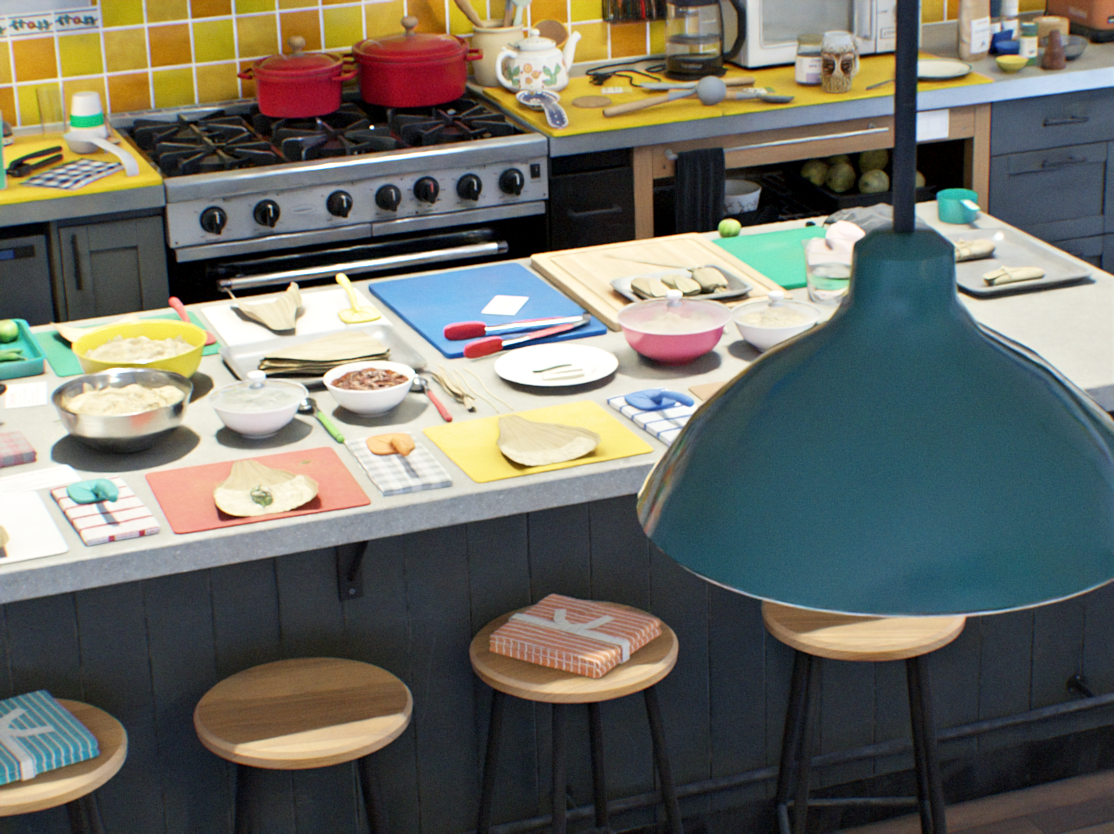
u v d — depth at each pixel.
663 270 4.811
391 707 3.825
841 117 6.223
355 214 5.866
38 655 4.041
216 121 6.155
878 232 1.652
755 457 1.627
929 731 4.085
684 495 1.662
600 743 4.239
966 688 4.725
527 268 4.919
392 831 4.381
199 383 4.352
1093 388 4.199
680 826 4.096
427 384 4.273
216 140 6.153
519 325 4.505
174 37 6.272
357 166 5.817
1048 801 4.800
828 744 4.653
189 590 4.098
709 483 1.645
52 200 5.590
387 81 6.172
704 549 1.626
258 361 4.445
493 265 4.902
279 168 5.771
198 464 3.994
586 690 3.873
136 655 4.102
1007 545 1.571
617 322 4.532
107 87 6.253
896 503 1.574
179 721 4.168
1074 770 4.877
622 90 6.317
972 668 4.715
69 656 4.061
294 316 4.618
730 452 1.644
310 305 4.730
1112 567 1.600
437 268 6.062
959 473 1.582
